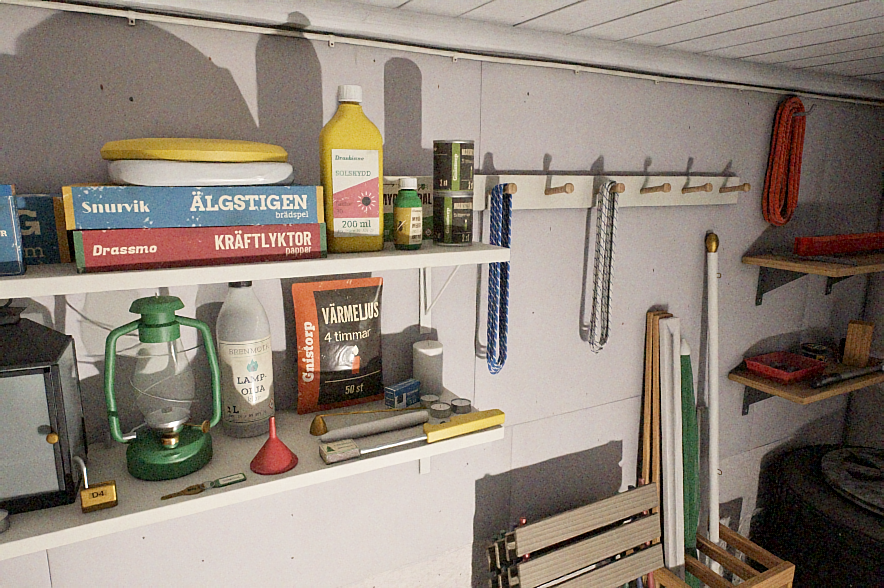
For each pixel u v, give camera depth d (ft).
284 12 3.008
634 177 4.446
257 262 2.541
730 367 5.564
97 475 2.744
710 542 5.221
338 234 2.812
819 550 5.084
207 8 2.848
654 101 4.484
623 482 5.137
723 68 4.590
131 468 2.719
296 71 3.207
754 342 5.669
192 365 3.237
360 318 3.417
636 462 5.170
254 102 3.136
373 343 3.509
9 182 2.703
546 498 4.728
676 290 5.002
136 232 2.296
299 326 3.321
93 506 2.448
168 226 2.346
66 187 2.171
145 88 2.888
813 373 5.375
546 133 4.065
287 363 3.493
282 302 3.409
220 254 2.466
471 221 3.178
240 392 3.075
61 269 2.316
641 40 4.016
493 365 3.942
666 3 3.133
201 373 3.268
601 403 4.824
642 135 4.490
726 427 5.710
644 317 4.876
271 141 3.214
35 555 3.041
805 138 5.454
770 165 5.211
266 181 2.488
